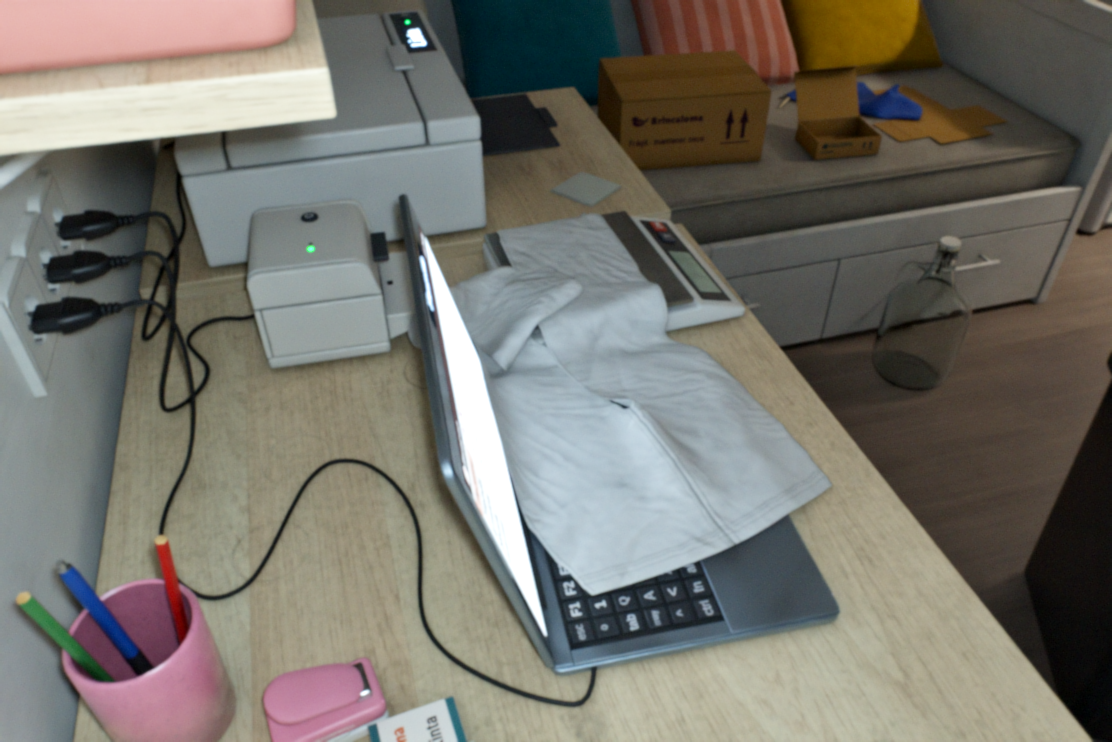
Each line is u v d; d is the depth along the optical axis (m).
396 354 0.889
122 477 0.757
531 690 0.601
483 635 0.635
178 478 0.748
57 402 0.706
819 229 1.909
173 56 0.315
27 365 0.641
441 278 0.731
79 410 0.755
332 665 0.572
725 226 1.862
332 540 0.703
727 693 0.600
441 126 0.977
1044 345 2.132
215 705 0.558
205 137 0.939
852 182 1.883
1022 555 1.638
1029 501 1.742
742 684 0.605
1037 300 2.258
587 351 0.870
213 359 0.883
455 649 0.626
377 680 0.580
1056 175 2.048
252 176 0.951
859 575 0.676
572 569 0.663
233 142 0.929
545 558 0.674
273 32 0.318
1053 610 1.455
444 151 0.997
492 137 1.171
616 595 0.648
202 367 0.873
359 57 1.124
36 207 0.723
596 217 1.019
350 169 0.978
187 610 0.562
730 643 0.630
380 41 1.170
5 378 0.613
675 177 1.860
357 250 0.832
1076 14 1.994
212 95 0.306
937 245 2.035
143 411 0.823
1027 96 2.177
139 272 1.067
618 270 0.933
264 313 0.822
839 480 0.753
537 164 1.219
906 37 2.272
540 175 1.194
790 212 1.889
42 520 0.631
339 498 0.738
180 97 0.303
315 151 0.955
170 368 0.872
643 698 0.597
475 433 0.598
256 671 0.613
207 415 0.818
